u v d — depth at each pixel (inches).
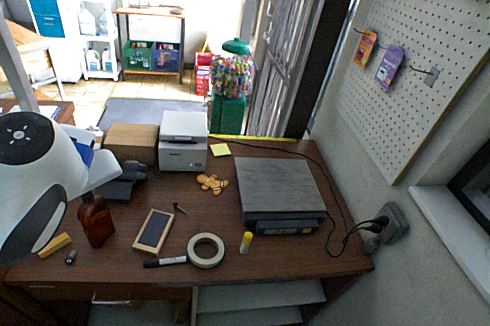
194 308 39.00
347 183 42.26
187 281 29.15
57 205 11.52
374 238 33.68
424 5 25.60
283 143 51.77
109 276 27.89
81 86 116.72
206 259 30.55
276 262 32.68
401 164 29.36
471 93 21.90
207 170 43.03
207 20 128.46
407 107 28.47
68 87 114.59
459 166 27.18
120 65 129.62
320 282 47.10
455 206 26.71
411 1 27.27
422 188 28.15
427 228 26.34
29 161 9.70
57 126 11.12
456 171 27.76
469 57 21.11
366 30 34.46
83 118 98.92
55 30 98.92
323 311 46.91
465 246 22.58
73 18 101.82
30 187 10.22
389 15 30.81
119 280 27.78
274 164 42.88
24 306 28.85
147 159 40.98
